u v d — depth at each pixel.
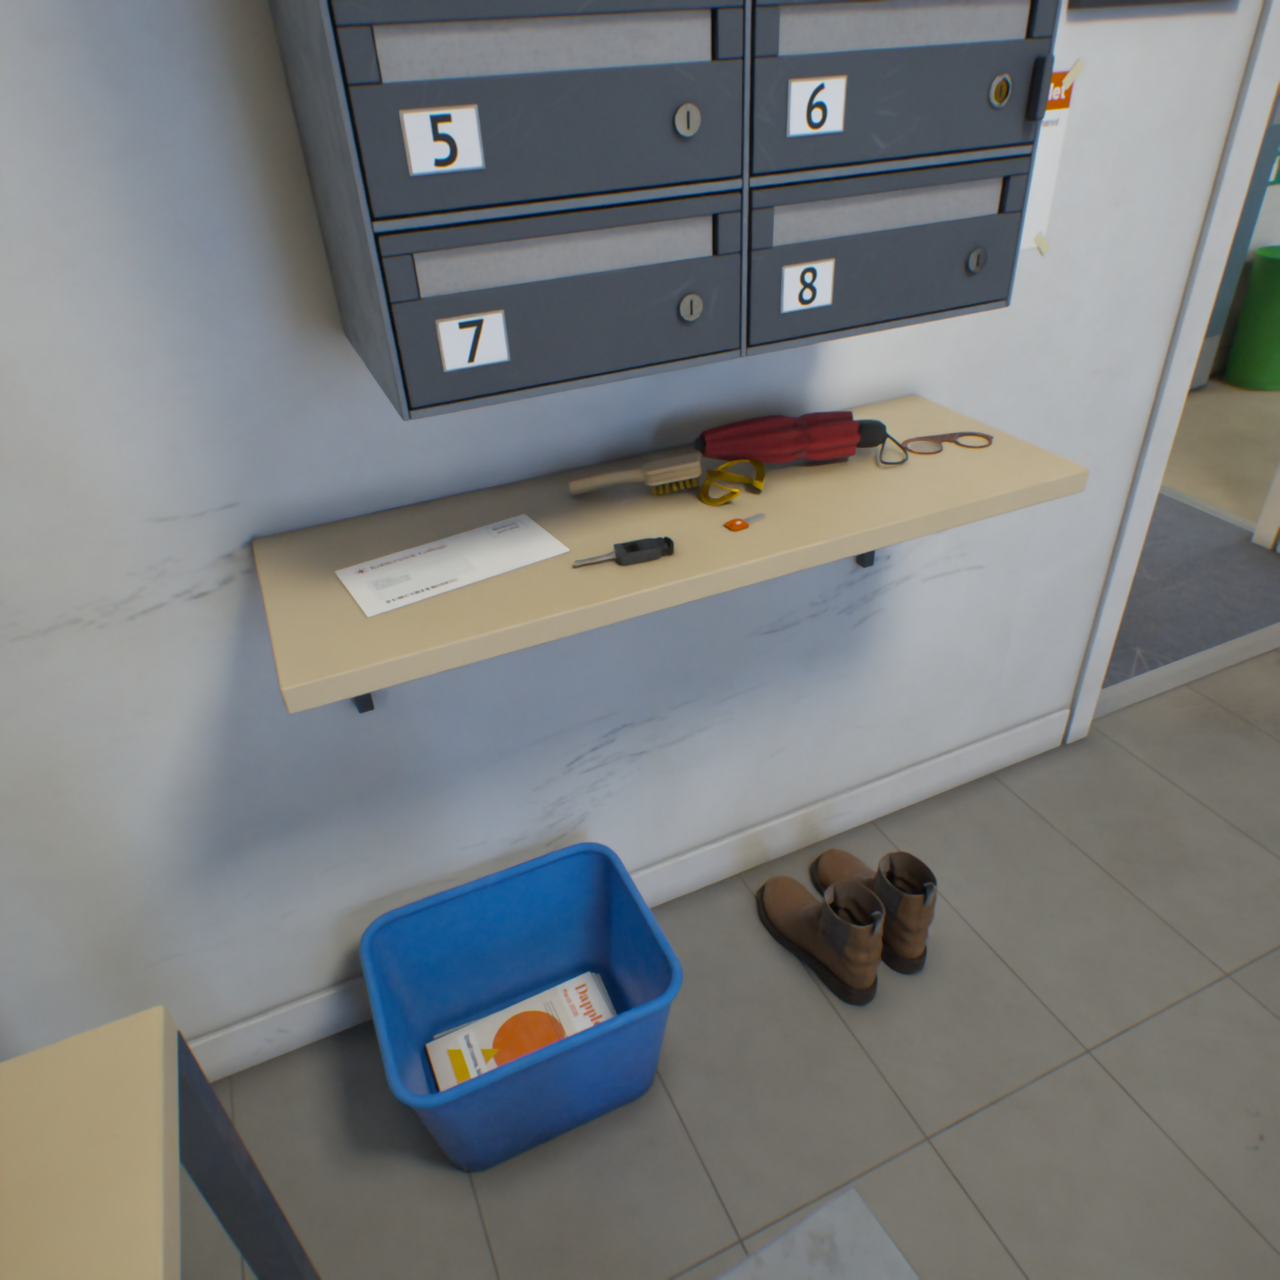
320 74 0.628
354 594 0.886
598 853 1.402
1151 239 1.340
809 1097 1.317
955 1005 1.429
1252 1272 1.108
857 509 0.992
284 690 0.764
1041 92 0.787
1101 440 1.514
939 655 1.619
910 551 1.456
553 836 1.440
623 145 0.677
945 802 1.802
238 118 0.816
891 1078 1.335
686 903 1.624
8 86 0.743
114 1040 0.560
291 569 0.941
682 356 0.783
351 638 0.823
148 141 0.798
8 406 0.852
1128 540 1.658
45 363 0.848
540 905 1.418
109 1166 0.496
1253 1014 1.391
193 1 0.764
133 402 0.894
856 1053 1.370
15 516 0.900
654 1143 1.273
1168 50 1.189
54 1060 0.551
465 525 1.008
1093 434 1.499
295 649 0.812
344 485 1.022
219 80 0.797
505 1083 1.126
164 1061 0.549
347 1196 1.234
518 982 1.464
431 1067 1.382
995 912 1.574
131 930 1.198
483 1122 1.163
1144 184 1.283
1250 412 3.447
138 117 0.787
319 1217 1.214
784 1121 1.290
